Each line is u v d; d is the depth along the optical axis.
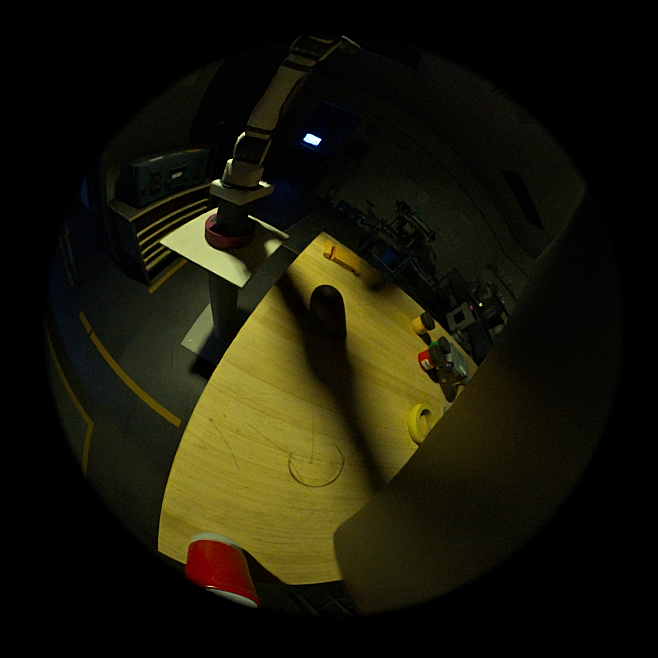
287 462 0.185
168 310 0.803
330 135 3.514
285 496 0.154
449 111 0.628
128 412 0.392
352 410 0.282
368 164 2.342
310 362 0.287
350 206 3.070
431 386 0.451
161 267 0.854
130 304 0.614
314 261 0.430
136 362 0.547
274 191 2.345
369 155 2.186
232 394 0.196
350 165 2.433
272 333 0.274
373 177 2.536
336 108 2.564
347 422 0.265
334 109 2.607
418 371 0.447
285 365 0.260
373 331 0.418
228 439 0.163
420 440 0.299
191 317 0.892
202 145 0.735
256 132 0.178
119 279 0.571
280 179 2.825
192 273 1.010
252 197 0.334
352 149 2.070
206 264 0.354
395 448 0.283
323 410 0.255
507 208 1.721
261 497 0.138
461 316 2.734
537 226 1.096
